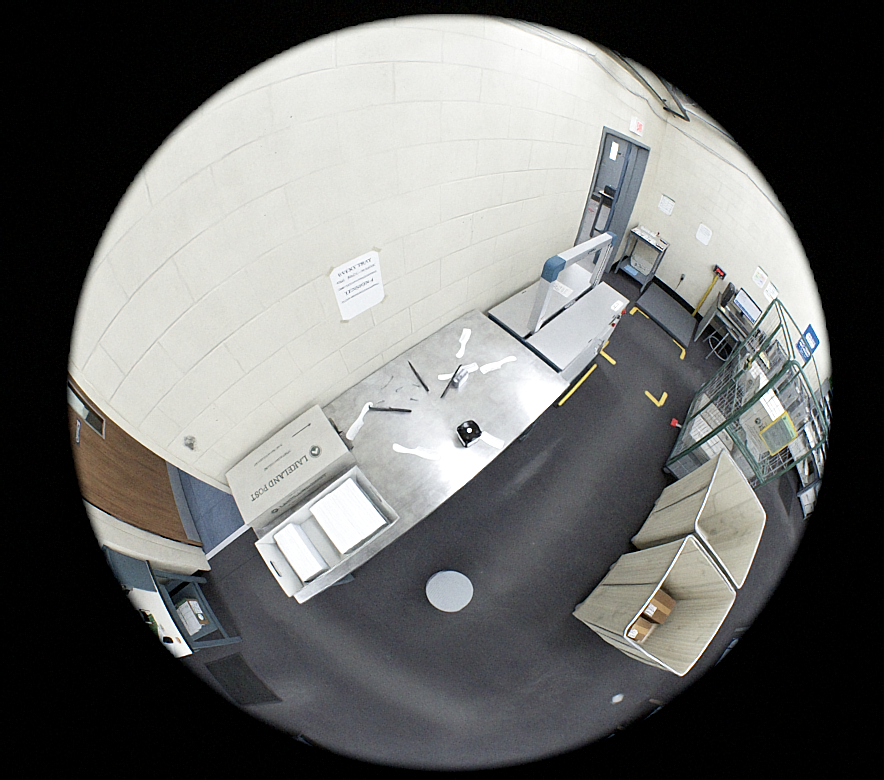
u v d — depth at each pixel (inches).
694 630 29.95
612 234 63.51
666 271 127.02
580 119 39.49
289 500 44.18
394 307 53.45
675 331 113.53
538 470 83.15
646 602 32.77
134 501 36.97
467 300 68.59
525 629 57.93
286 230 28.19
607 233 63.36
